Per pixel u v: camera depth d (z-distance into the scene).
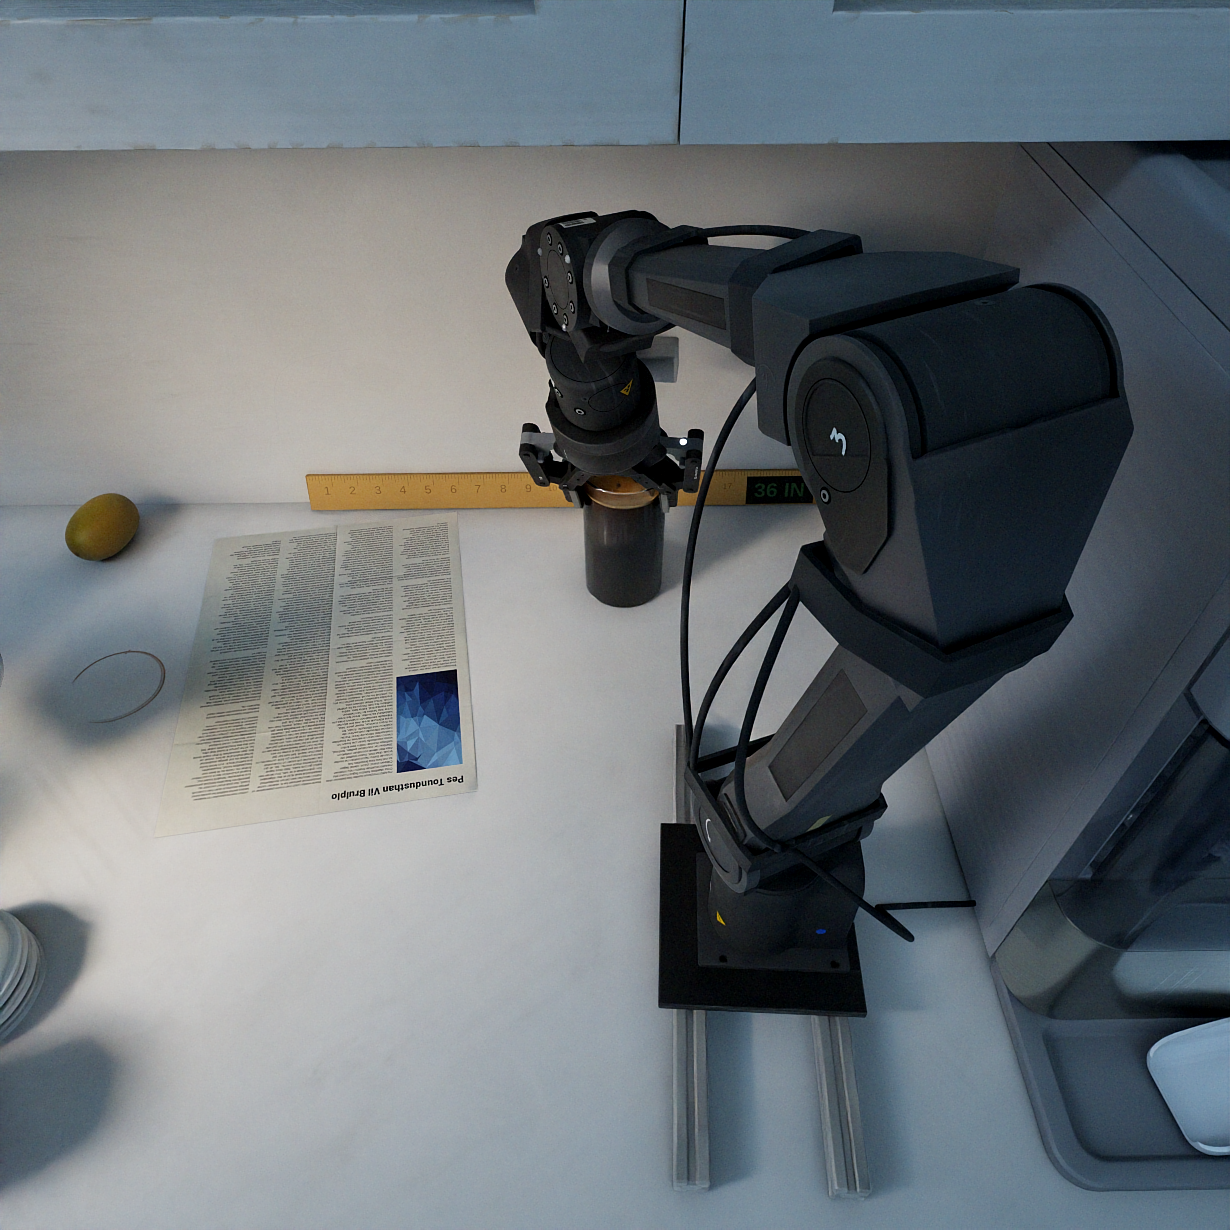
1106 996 0.528
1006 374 0.253
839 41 0.371
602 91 0.383
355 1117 0.533
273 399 0.843
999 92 0.385
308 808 0.678
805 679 0.764
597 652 0.786
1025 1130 0.527
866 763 0.361
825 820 0.449
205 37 0.367
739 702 0.747
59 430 0.865
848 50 0.373
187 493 0.922
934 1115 0.533
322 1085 0.545
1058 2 0.373
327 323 0.789
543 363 0.820
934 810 0.676
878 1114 0.533
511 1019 0.572
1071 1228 0.494
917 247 0.747
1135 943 0.485
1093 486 0.274
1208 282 0.369
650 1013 0.574
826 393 0.268
